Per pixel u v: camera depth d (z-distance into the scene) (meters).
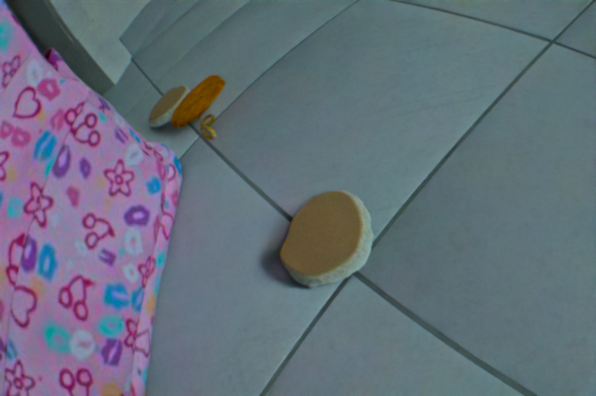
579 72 0.313
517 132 0.282
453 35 0.353
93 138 0.152
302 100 0.325
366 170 0.275
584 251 0.233
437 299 0.224
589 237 0.237
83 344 0.127
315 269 0.215
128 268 0.185
